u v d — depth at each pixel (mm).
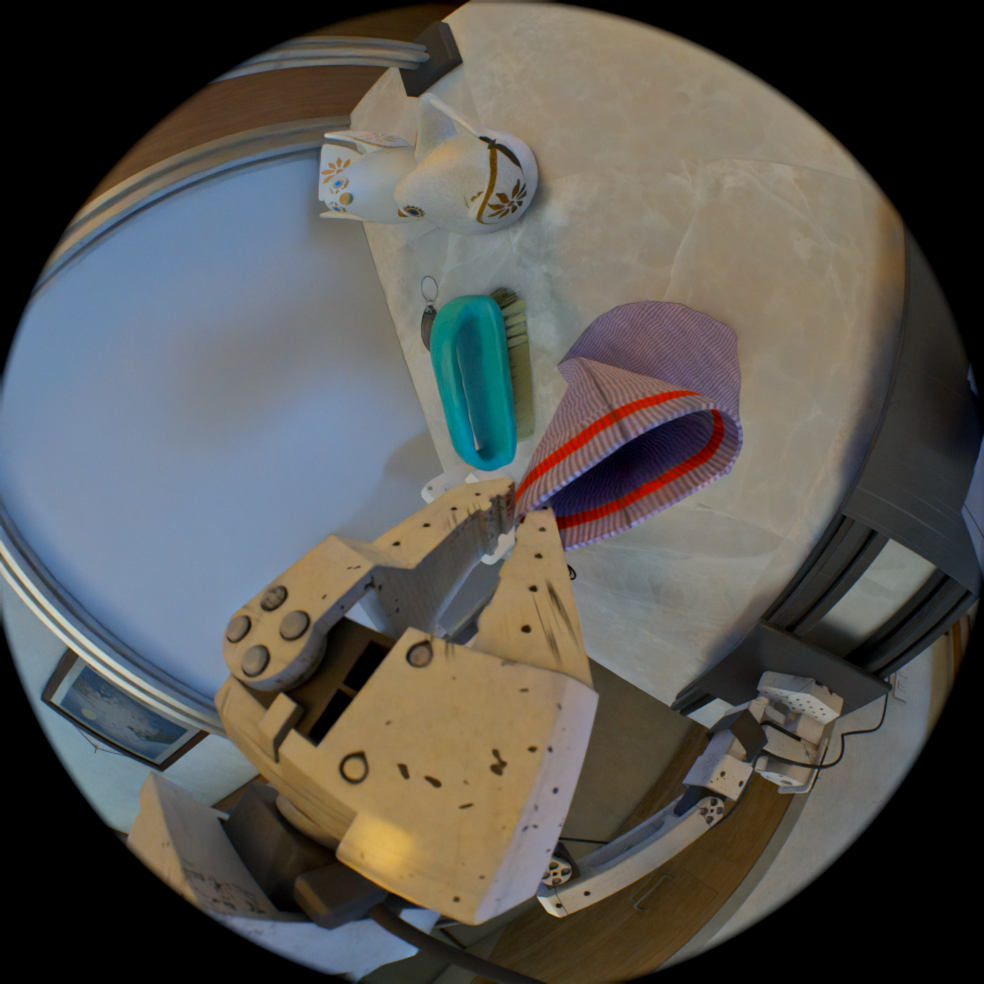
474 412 259
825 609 109
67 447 98
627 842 118
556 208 131
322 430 324
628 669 426
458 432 227
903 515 51
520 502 87
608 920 283
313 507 348
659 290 128
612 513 90
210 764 380
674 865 377
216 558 268
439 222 133
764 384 114
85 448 118
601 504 98
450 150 90
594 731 1753
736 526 173
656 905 234
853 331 58
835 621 123
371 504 409
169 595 226
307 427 310
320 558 57
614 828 1129
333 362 303
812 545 127
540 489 84
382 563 58
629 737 1635
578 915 414
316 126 117
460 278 221
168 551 219
